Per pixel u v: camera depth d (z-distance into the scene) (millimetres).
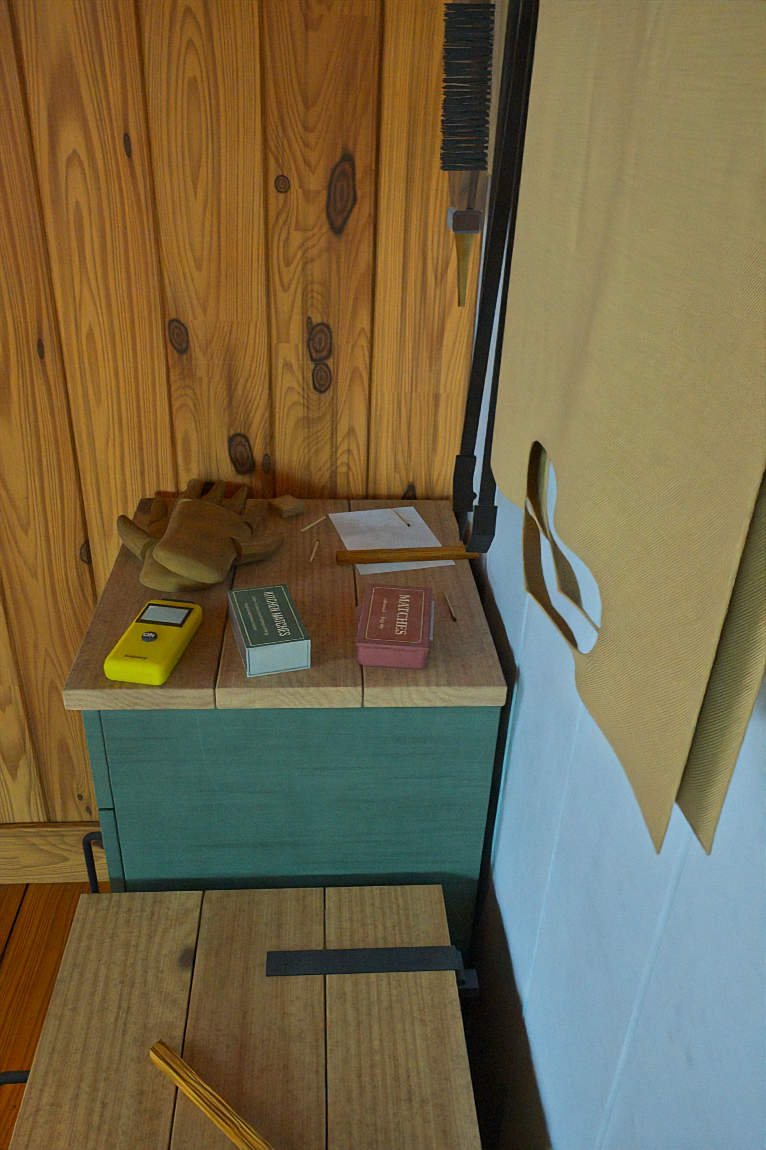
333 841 1036
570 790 766
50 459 1277
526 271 564
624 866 632
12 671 1453
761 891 437
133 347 1206
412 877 1075
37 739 1525
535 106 541
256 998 912
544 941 852
